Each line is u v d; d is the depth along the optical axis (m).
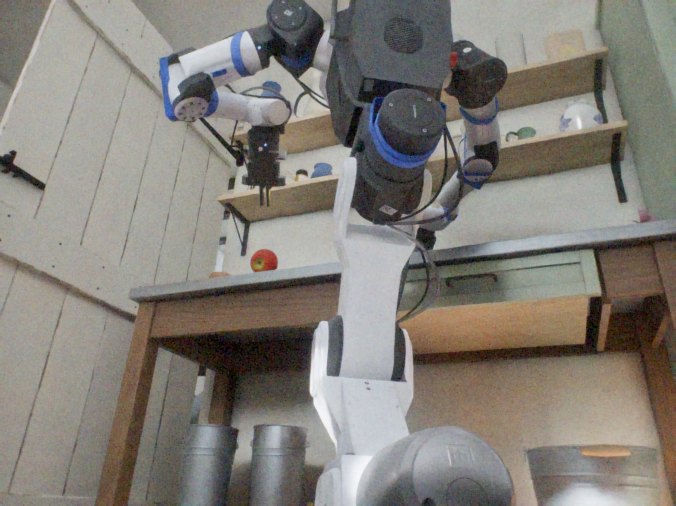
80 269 1.594
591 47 2.124
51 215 1.552
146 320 1.630
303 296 1.479
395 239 1.109
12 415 1.360
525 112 2.100
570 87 2.012
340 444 0.954
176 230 2.075
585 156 1.852
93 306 1.648
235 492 1.841
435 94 1.060
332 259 2.120
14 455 1.350
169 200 2.061
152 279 1.911
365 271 1.071
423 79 1.046
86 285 1.606
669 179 1.430
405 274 1.179
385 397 0.986
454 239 1.967
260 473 1.468
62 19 1.692
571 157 1.860
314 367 1.051
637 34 1.552
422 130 0.885
